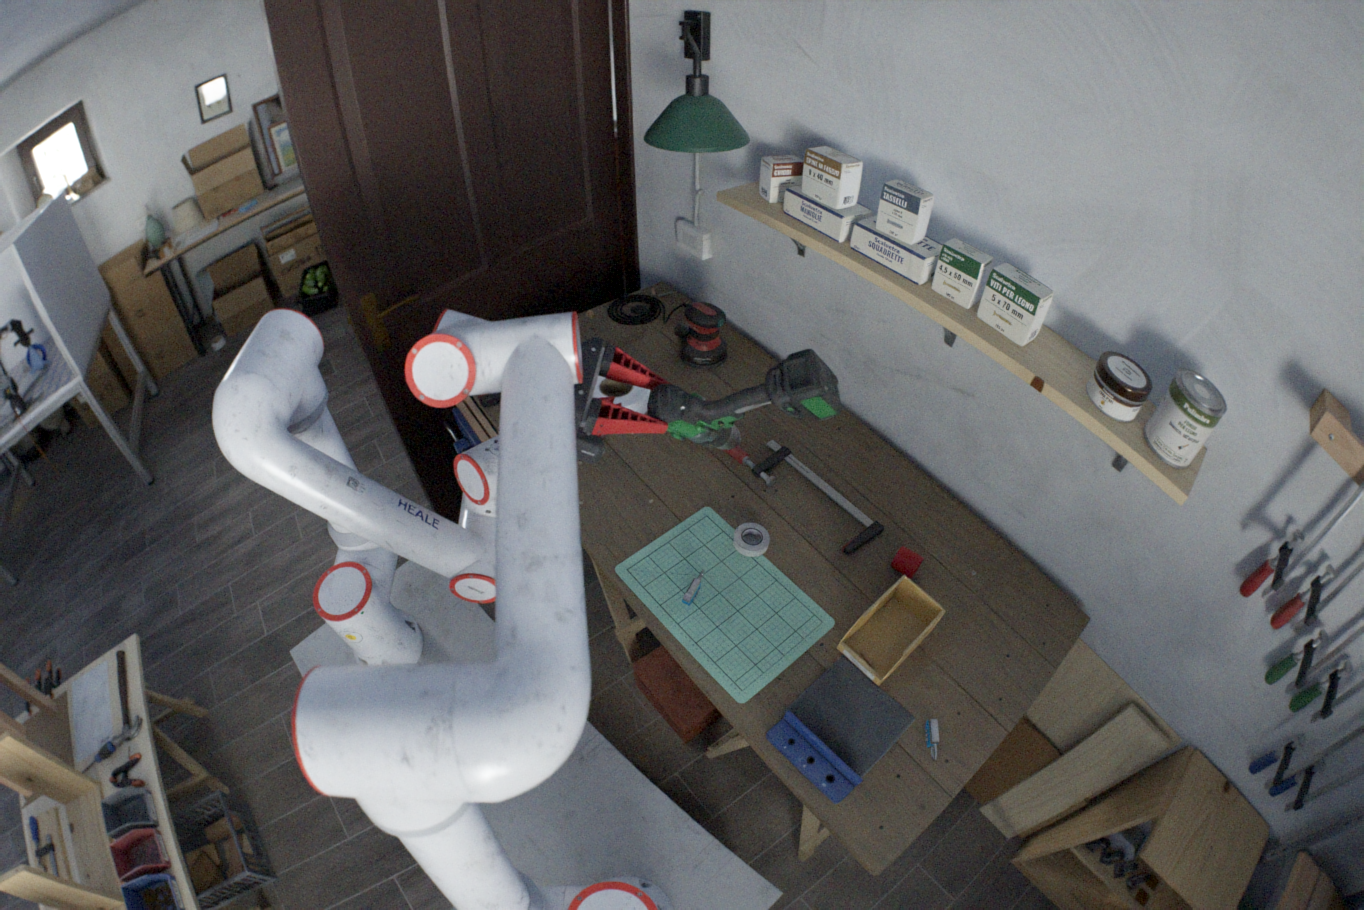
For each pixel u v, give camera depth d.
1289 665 0.614
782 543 1.179
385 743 0.371
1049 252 0.829
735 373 1.521
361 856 1.357
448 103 1.208
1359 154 0.288
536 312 1.843
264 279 3.166
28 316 1.861
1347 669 0.494
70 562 1.949
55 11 0.809
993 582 1.104
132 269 2.441
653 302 1.730
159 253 2.433
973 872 1.334
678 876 0.785
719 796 1.553
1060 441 0.983
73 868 0.708
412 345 1.543
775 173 1.119
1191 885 0.667
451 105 1.218
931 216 0.993
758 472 1.274
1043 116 0.700
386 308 1.413
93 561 1.970
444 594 1.121
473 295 1.616
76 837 0.764
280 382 0.638
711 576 1.127
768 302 1.521
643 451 1.343
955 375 1.137
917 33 0.785
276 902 1.196
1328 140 0.324
